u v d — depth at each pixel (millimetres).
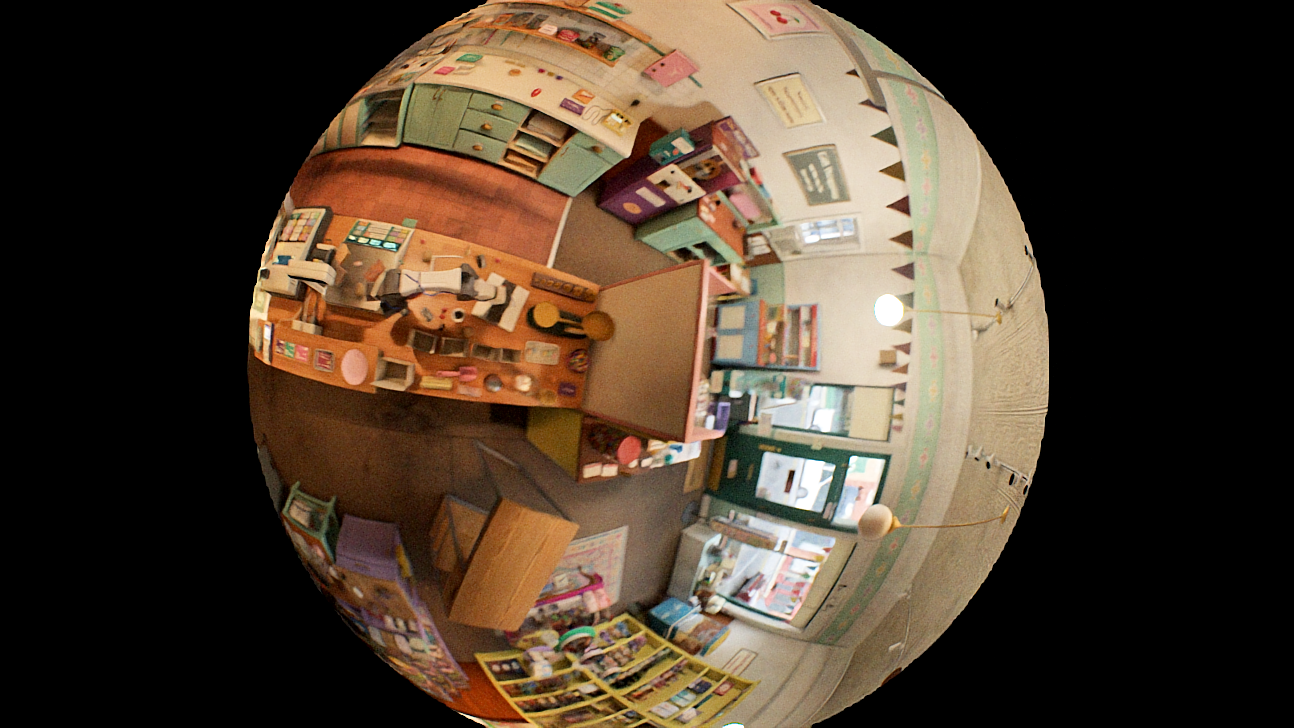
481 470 1677
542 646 1140
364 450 951
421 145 922
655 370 1026
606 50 706
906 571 1177
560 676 1190
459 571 764
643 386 1060
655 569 3240
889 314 1441
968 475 814
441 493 1401
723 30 417
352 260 409
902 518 1685
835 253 2859
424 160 1021
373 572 399
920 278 1937
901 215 1528
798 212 2340
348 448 832
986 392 773
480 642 1129
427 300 765
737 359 3506
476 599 723
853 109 693
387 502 1019
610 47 646
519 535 984
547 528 1098
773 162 1716
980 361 940
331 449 686
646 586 3115
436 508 1344
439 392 824
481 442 1697
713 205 2259
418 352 753
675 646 2224
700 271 931
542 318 1025
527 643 1122
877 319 2474
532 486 1994
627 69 920
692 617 2603
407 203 1057
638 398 1070
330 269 225
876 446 2283
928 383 1844
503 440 1832
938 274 1670
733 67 780
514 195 1724
